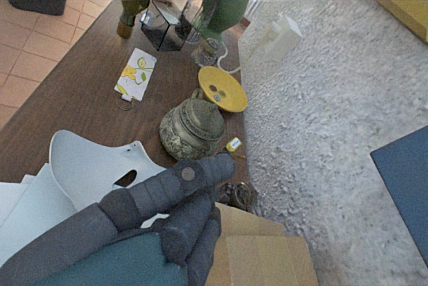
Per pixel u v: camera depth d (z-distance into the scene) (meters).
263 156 0.487
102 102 0.371
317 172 0.352
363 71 0.346
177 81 0.512
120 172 0.309
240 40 0.886
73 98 0.346
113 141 0.345
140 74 0.452
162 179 0.105
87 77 0.381
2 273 0.075
